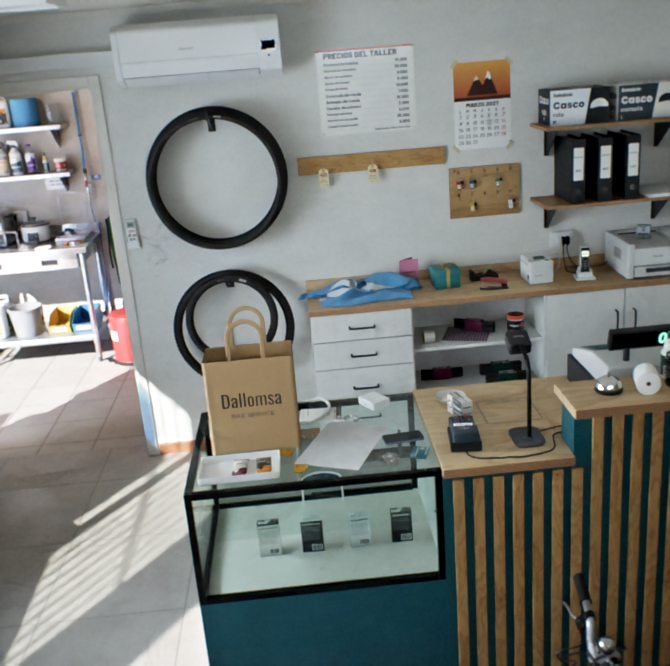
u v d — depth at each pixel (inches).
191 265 181.00
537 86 174.33
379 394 121.55
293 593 106.19
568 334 174.40
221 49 160.19
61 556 156.63
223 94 170.50
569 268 184.42
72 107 253.80
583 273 174.97
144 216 177.04
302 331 187.40
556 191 179.41
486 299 170.25
